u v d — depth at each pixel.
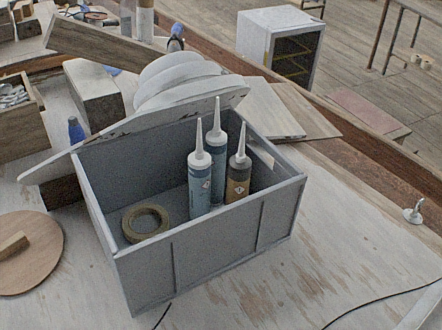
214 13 5.065
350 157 1.880
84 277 0.766
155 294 0.697
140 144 0.819
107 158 0.794
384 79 3.751
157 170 0.896
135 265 0.606
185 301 0.735
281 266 0.806
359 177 1.757
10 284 0.726
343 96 2.228
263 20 2.548
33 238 0.825
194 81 0.799
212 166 0.833
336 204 0.972
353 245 0.865
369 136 1.853
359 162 1.854
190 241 0.650
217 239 0.695
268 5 5.423
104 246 0.707
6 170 1.007
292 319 0.713
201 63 0.821
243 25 2.659
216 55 2.620
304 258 0.826
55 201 0.887
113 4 3.466
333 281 0.783
